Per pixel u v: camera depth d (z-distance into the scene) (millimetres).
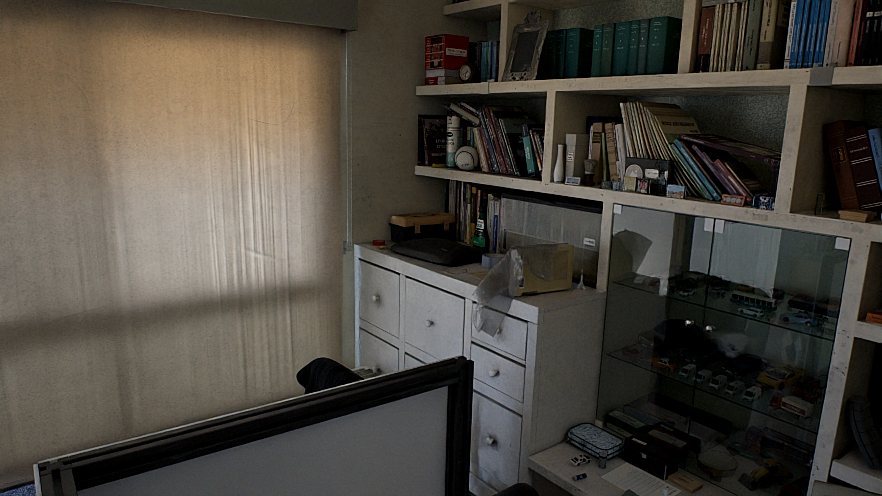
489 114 2712
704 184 1944
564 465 2065
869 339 1559
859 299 1568
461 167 2820
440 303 2440
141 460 923
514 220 2700
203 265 2493
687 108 2376
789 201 1681
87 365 2283
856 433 1633
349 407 1125
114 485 935
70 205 2154
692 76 1867
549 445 2187
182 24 2276
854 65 1678
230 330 2614
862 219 1556
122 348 2350
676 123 2153
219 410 2648
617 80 2084
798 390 1922
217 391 2628
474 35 3179
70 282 2199
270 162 2588
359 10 2749
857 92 1810
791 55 1793
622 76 2067
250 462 1068
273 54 2509
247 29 2426
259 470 1082
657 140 2103
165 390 2485
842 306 1602
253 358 2704
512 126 2672
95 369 2302
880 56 1612
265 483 1094
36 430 2213
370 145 2914
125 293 2321
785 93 1984
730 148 1873
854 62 1674
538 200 2420
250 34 2437
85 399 2302
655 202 2019
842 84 1548
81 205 2174
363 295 2937
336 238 2849
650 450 2022
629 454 2082
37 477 831
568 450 2162
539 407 2111
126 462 903
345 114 2802
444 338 2444
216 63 2377
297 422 1065
